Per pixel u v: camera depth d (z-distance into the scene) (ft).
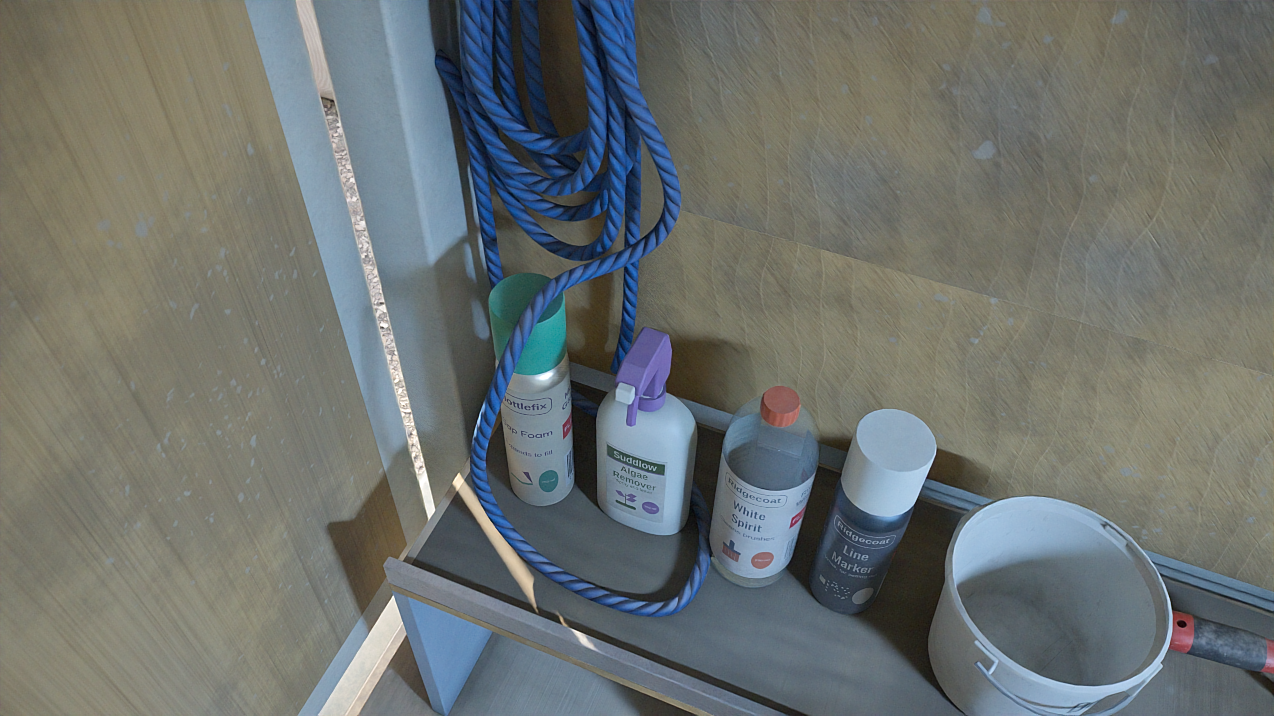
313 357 2.920
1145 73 2.061
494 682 3.964
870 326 2.915
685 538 3.225
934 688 2.907
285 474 2.970
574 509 3.291
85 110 1.899
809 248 2.795
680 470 2.950
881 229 2.643
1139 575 2.680
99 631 2.393
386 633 4.146
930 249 2.628
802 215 2.715
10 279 1.855
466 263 3.169
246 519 2.846
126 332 2.177
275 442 2.867
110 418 2.211
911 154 2.432
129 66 1.966
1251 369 2.511
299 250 2.692
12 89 1.741
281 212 2.567
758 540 2.880
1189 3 1.927
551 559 3.167
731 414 3.599
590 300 3.326
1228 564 3.034
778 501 2.724
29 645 2.187
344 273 2.956
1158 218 2.297
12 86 1.739
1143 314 2.515
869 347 2.977
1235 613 3.080
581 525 3.251
